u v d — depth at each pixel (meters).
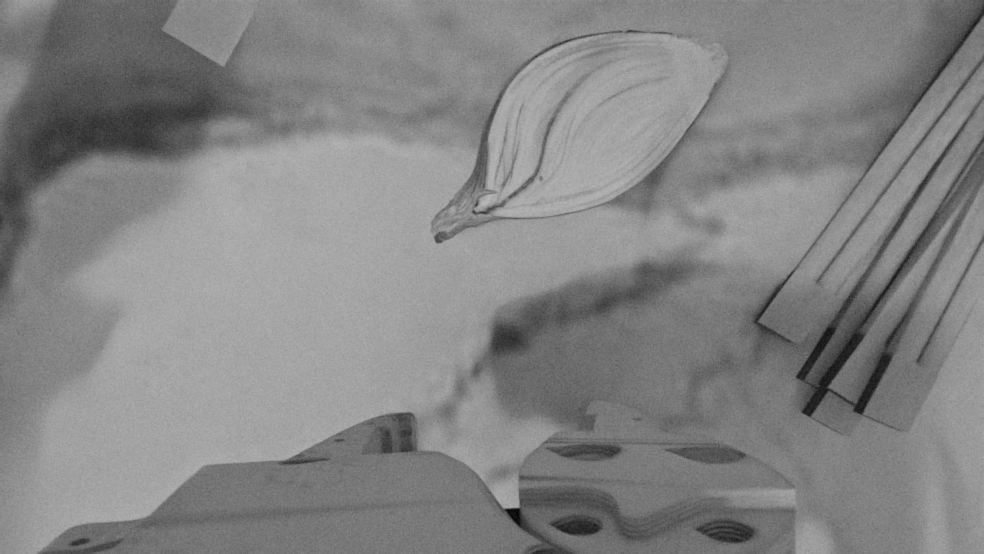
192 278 0.191
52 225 0.190
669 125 0.173
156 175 0.189
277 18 0.187
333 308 0.192
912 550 0.197
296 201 0.190
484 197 0.171
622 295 0.192
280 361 0.192
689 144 0.189
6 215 0.190
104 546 0.060
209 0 0.186
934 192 0.186
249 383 0.193
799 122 0.189
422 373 0.193
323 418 0.193
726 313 0.192
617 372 0.193
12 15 0.186
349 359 0.192
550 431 0.194
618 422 0.109
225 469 0.058
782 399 0.194
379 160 0.189
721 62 0.169
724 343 0.193
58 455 0.194
